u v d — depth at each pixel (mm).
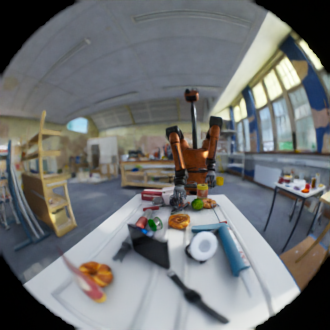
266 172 2787
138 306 110
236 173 5469
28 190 1057
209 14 438
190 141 7085
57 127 4276
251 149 3883
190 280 199
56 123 4153
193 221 532
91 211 1936
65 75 1425
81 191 3140
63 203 1174
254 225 1266
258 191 2656
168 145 3393
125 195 3059
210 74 2163
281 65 1061
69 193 2805
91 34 670
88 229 1337
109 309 79
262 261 181
